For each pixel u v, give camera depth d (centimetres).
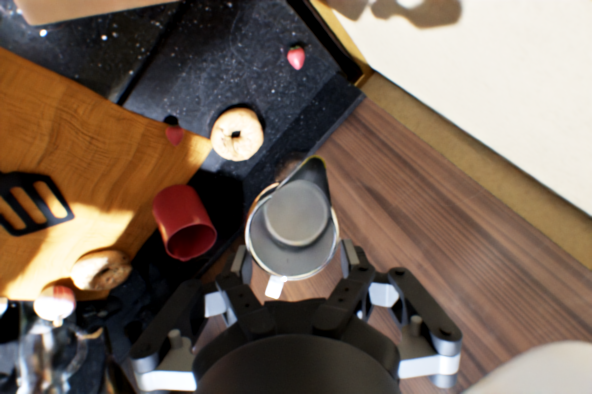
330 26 48.4
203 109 50.0
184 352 14.6
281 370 9.2
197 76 46.3
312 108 57.3
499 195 41.4
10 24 34.1
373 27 39.4
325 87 56.9
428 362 13.6
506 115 30.5
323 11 46.4
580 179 29.4
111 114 44.3
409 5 27.7
